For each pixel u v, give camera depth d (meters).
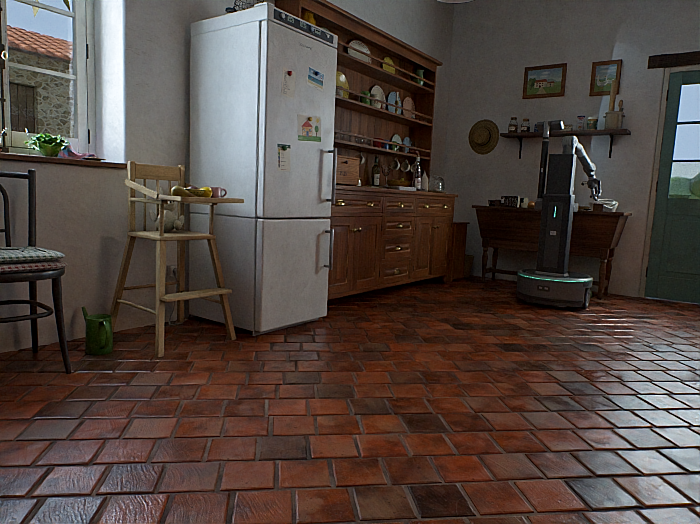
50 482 1.413
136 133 2.905
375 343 2.932
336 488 1.460
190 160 3.143
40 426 1.737
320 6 3.667
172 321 3.215
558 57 5.191
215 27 2.922
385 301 4.160
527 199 5.071
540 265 4.263
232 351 2.660
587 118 5.077
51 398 1.971
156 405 1.952
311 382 2.269
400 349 2.835
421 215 4.638
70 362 2.380
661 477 1.596
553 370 2.607
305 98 2.980
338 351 2.764
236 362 2.491
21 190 2.465
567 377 2.493
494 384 2.350
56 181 2.589
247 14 2.767
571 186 4.115
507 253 5.652
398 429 1.843
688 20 4.536
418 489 1.465
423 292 4.655
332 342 2.919
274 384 2.237
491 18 5.559
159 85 2.987
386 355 2.714
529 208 4.904
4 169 2.398
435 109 5.708
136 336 2.857
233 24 2.835
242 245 2.927
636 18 4.767
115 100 2.878
